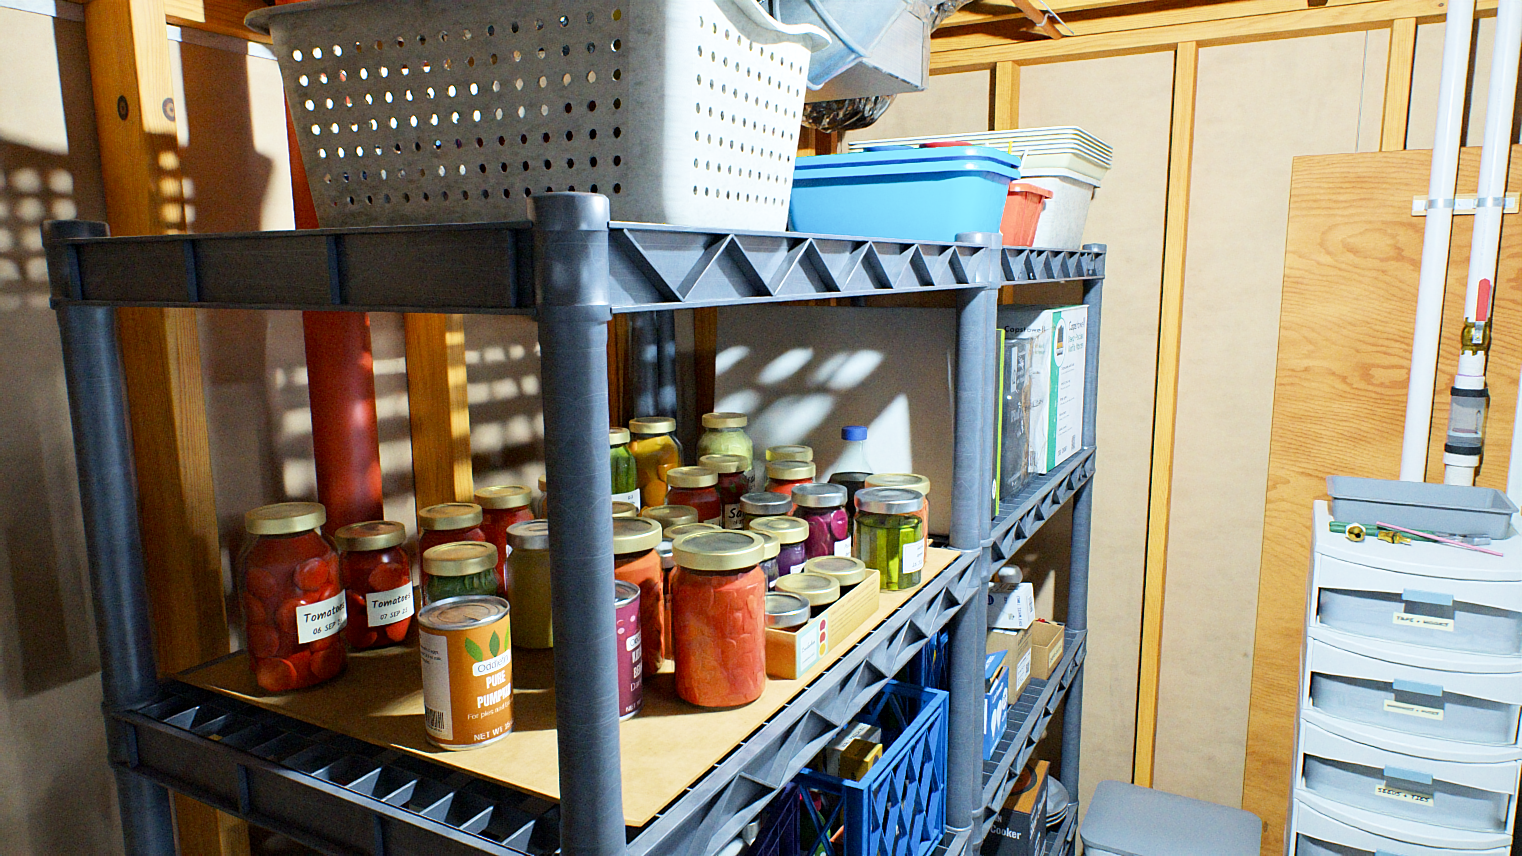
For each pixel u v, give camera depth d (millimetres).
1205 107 2236
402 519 1498
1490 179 1885
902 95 2570
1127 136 2324
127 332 1110
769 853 1059
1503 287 1942
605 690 640
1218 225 2259
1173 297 2246
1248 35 2106
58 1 1036
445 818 760
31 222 1032
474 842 700
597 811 649
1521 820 1923
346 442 1193
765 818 1296
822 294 876
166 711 938
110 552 897
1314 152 2148
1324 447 2133
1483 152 1895
